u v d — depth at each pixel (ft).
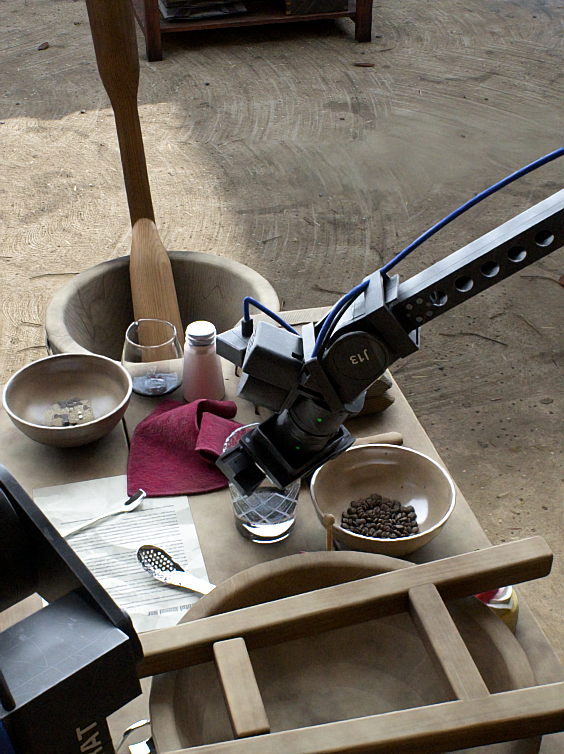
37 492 4.246
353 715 3.330
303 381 3.333
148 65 13.789
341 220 10.321
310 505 4.181
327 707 3.355
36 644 1.416
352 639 3.488
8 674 1.372
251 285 5.819
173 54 14.122
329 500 4.053
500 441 7.596
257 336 3.388
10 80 13.370
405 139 11.870
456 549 3.985
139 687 1.446
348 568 3.479
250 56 14.051
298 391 3.410
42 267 9.608
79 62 13.886
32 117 12.407
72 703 1.374
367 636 3.484
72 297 5.732
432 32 14.812
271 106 12.657
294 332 3.701
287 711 3.343
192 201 10.657
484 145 11.733
